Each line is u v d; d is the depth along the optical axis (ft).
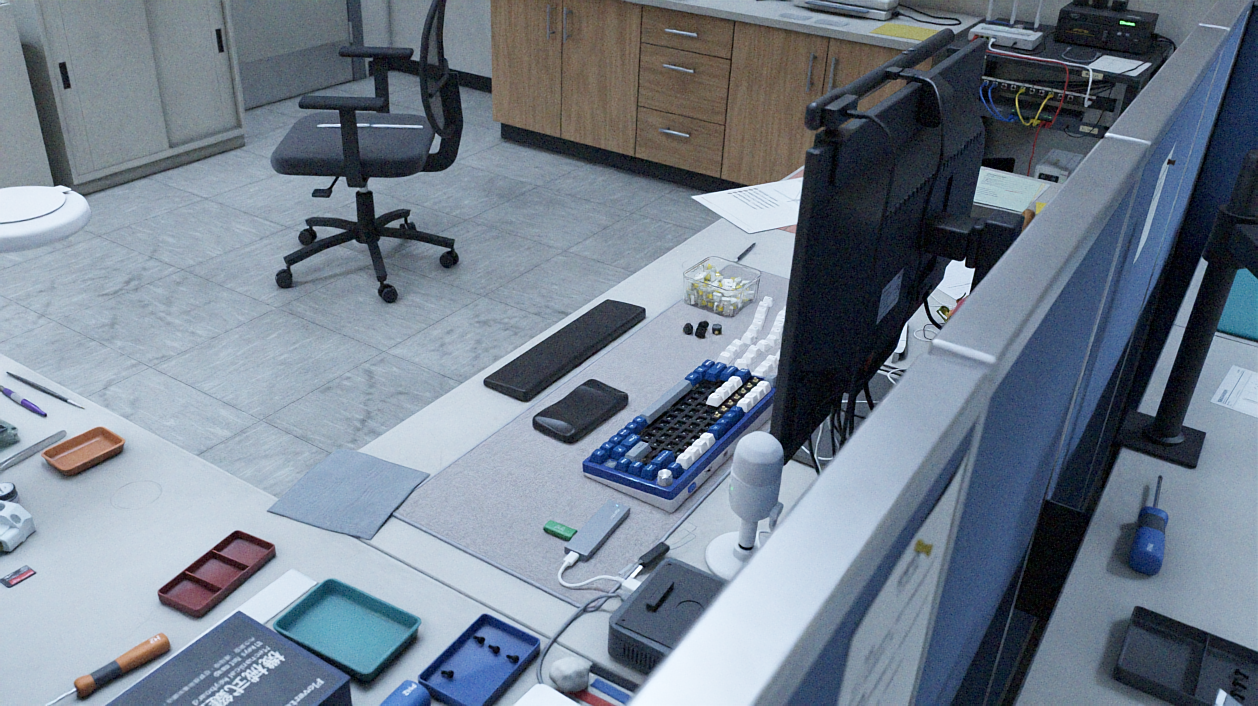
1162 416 4.793
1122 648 3.625
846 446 2.059
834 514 1.869
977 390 2.269
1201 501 4.490
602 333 5.433
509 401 4.949
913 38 11.806
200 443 8.705
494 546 4.036
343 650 3.549
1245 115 7.064
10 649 3.501
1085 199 3.298
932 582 2.522
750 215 7.050
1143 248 5.157
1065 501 5.870
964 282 6.290
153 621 3.637
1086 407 5.101
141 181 13.668
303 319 10.623
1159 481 4.504
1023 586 4.823
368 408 9.263
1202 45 5.260
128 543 3.979
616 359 5.311
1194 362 4.620
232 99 14.613
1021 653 6.720
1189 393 4.698
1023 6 12.738
